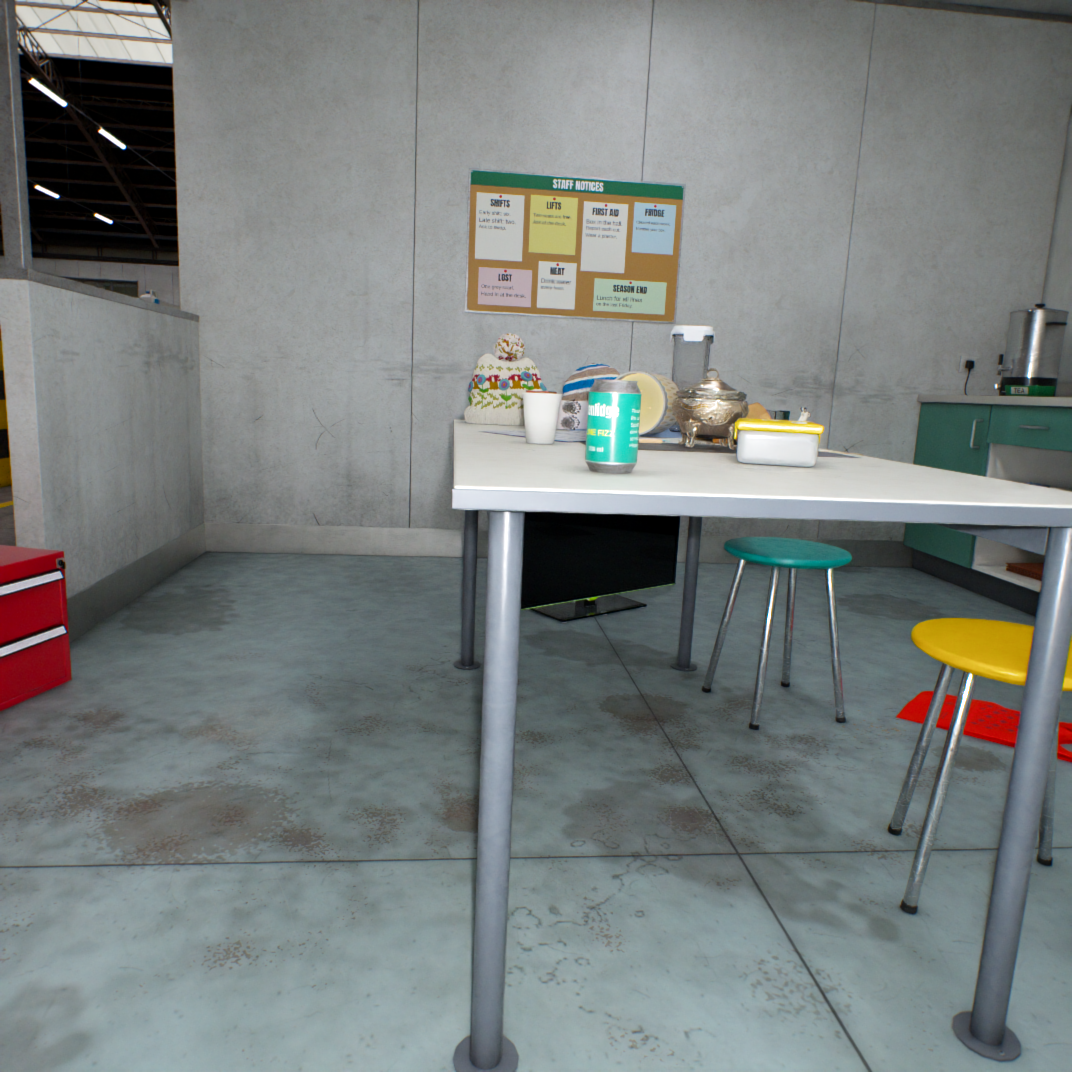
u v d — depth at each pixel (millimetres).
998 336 4055
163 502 3268
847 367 4004
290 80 3514
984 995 1065
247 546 3857
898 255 3929
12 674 1987
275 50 3487
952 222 3926
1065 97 3873
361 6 3490
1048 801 1472
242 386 3725
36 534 2312
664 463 1180
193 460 3633
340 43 3508
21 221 2177
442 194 3663
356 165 3604
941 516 866
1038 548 997
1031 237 3980
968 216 3929
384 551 3929
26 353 2222
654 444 1599
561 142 3675
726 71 3693
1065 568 954
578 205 3727
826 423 4046
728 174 3777
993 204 3931
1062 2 3688
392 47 3532
